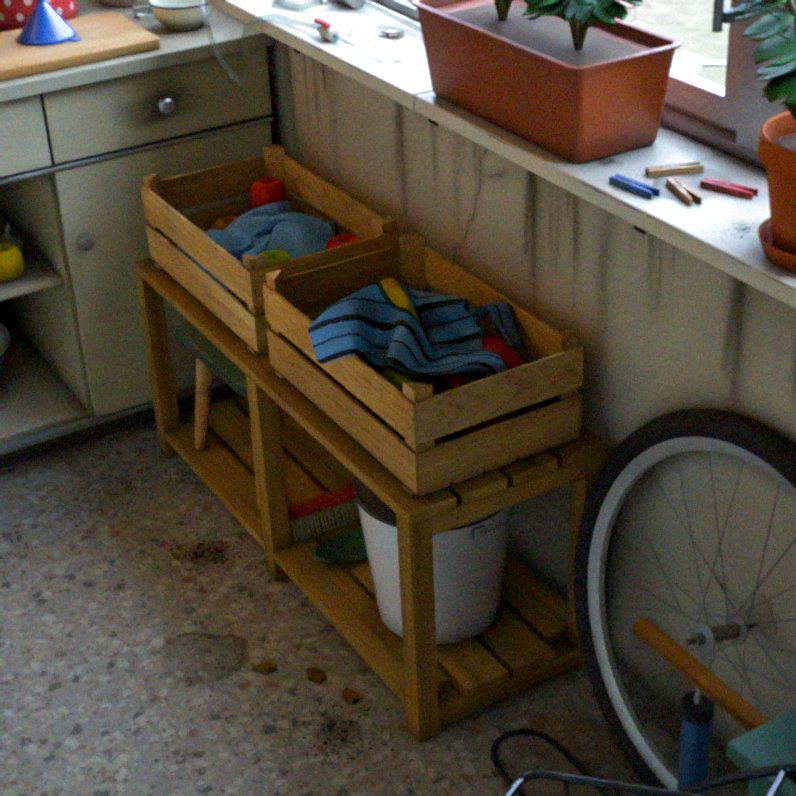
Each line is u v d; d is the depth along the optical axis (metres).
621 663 2.615
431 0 2.191
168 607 2.813
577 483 2.432
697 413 2.150
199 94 3.068
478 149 2.529
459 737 2.478
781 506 2.101
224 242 2.925
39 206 3.120
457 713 2.486
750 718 1.784
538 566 2.777
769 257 1.688
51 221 3.072
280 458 2.749
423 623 2.353
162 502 3.121
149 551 2.971
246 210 3.120
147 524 3.053
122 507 3.111
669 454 2.223
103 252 3.105
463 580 2.496
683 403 2.232
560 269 2.417
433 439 2.242
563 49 2.008
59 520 3.079
